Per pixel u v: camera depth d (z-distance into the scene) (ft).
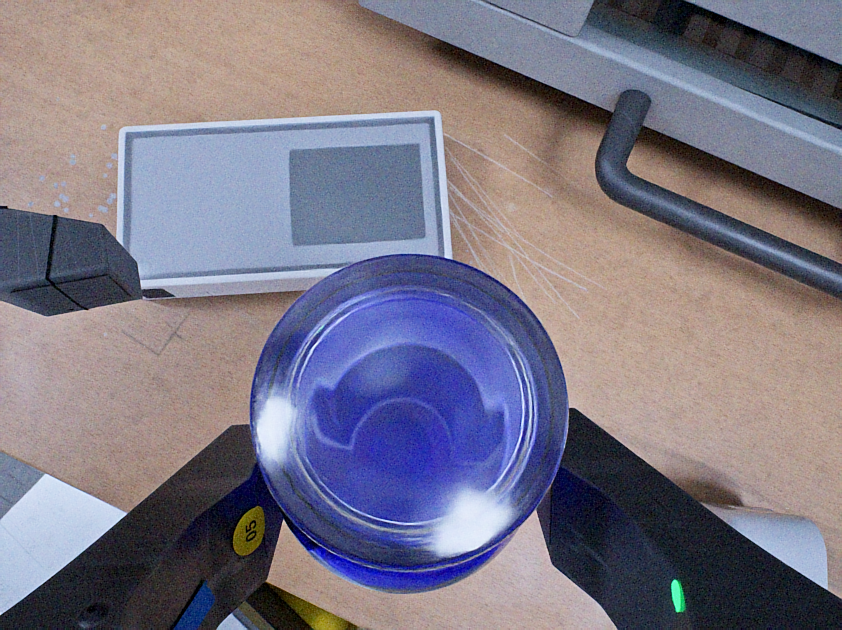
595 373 0.907
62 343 0.900
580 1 0.699
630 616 0.370
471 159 0.963
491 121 0.975
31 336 0.901
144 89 0.973
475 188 0.954
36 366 0.893
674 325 0.922
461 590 0.850
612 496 0.375
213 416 0.885
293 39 0.994
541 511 0.463
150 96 0.971
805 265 0.759
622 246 0.942
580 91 0.850
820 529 0.873
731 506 0.808
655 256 0.940
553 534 0.429
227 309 0.913
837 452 0.893
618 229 0.947
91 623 0.304
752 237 0.764
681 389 0.905
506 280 0.929
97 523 1.873
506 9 0.765
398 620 0.841
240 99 0.973
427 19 0.848
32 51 0.981
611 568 0.384
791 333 0.923
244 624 1.833
